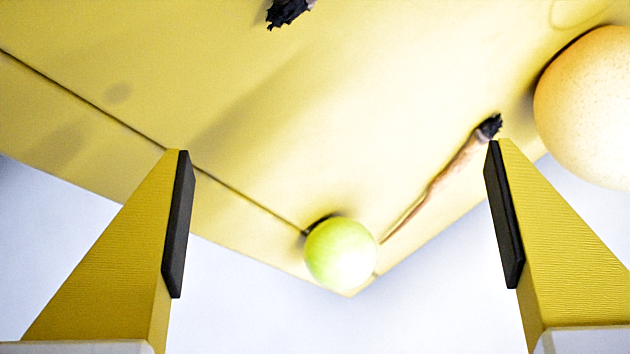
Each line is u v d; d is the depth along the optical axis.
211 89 0.227
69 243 0.626
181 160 0.154
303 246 0.384
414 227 0.470
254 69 0.231
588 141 0.346
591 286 0.130
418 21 0.264
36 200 0.651
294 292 0.548
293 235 0.363
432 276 0.518
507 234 0.141
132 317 0.129
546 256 0.134
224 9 0.200
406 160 0.368
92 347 0.123
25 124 0.192
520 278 0.140
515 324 0.490
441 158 0.394
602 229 0.489
